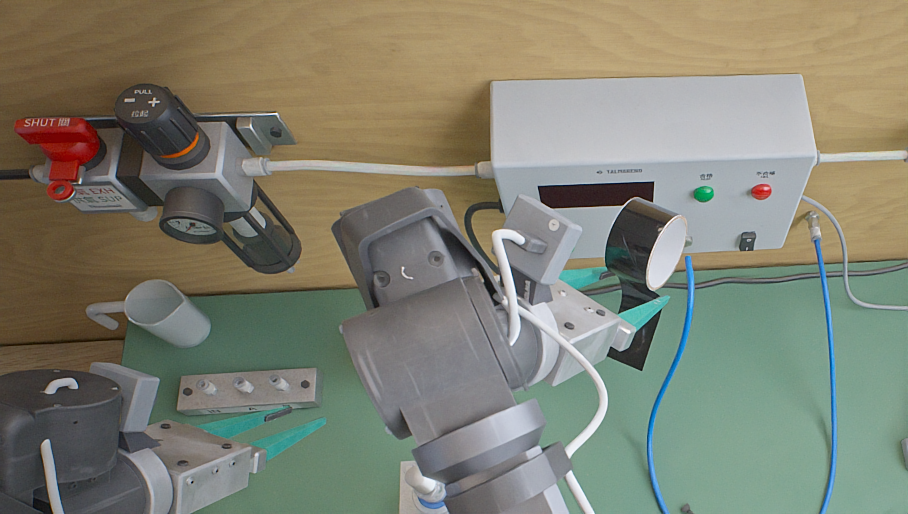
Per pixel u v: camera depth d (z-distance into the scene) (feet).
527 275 1.284
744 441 2.758
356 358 0.925
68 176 1.802
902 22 1.909
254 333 2.752
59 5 1.622
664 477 2.687
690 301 2.225
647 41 1.883
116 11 1.649
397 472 2.618
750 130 1.956
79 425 1.337
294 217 2.439
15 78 1.795
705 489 2.684
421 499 1.979
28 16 1.640
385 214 1.076
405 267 1.106
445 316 0.954
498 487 0.970
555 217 1.257
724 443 2.749
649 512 2.640
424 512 1.976
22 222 2.322
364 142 2.132
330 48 1.804
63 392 1.357
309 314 2.795
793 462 2.745
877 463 2.769
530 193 1.979
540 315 1.347
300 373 2.646
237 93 1.910
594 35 1.848
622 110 1.946
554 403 2.751
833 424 2.756
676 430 2.752
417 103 2.007
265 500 2.550
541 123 1.912
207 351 2.715
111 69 1.798
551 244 1.263
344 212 1.125
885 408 2.848
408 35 1.791
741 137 1.946
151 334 2.720
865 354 2.920
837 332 2.943
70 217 2.322
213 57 1.795
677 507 2.654
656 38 1.877
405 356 0.935
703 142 1.931
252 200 2.081
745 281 2.968
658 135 1.928
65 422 1.319
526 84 1.950
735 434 2.765
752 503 2.680
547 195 1.992
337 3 1.686
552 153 1.883
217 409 2.595
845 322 2.961
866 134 2.329
